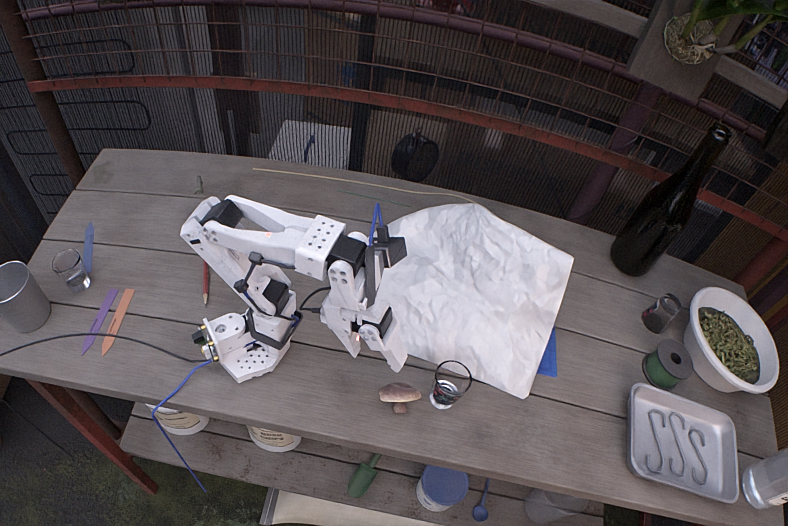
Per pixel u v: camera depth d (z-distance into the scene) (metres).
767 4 0.247
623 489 0.598
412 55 0.814
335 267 0.422
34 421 1.581
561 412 0.639
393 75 0.787
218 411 0.644
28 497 1.485
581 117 0.744
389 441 0.626
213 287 0.716
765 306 0.907
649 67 0.429
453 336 0.634
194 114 0.961
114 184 0.810
